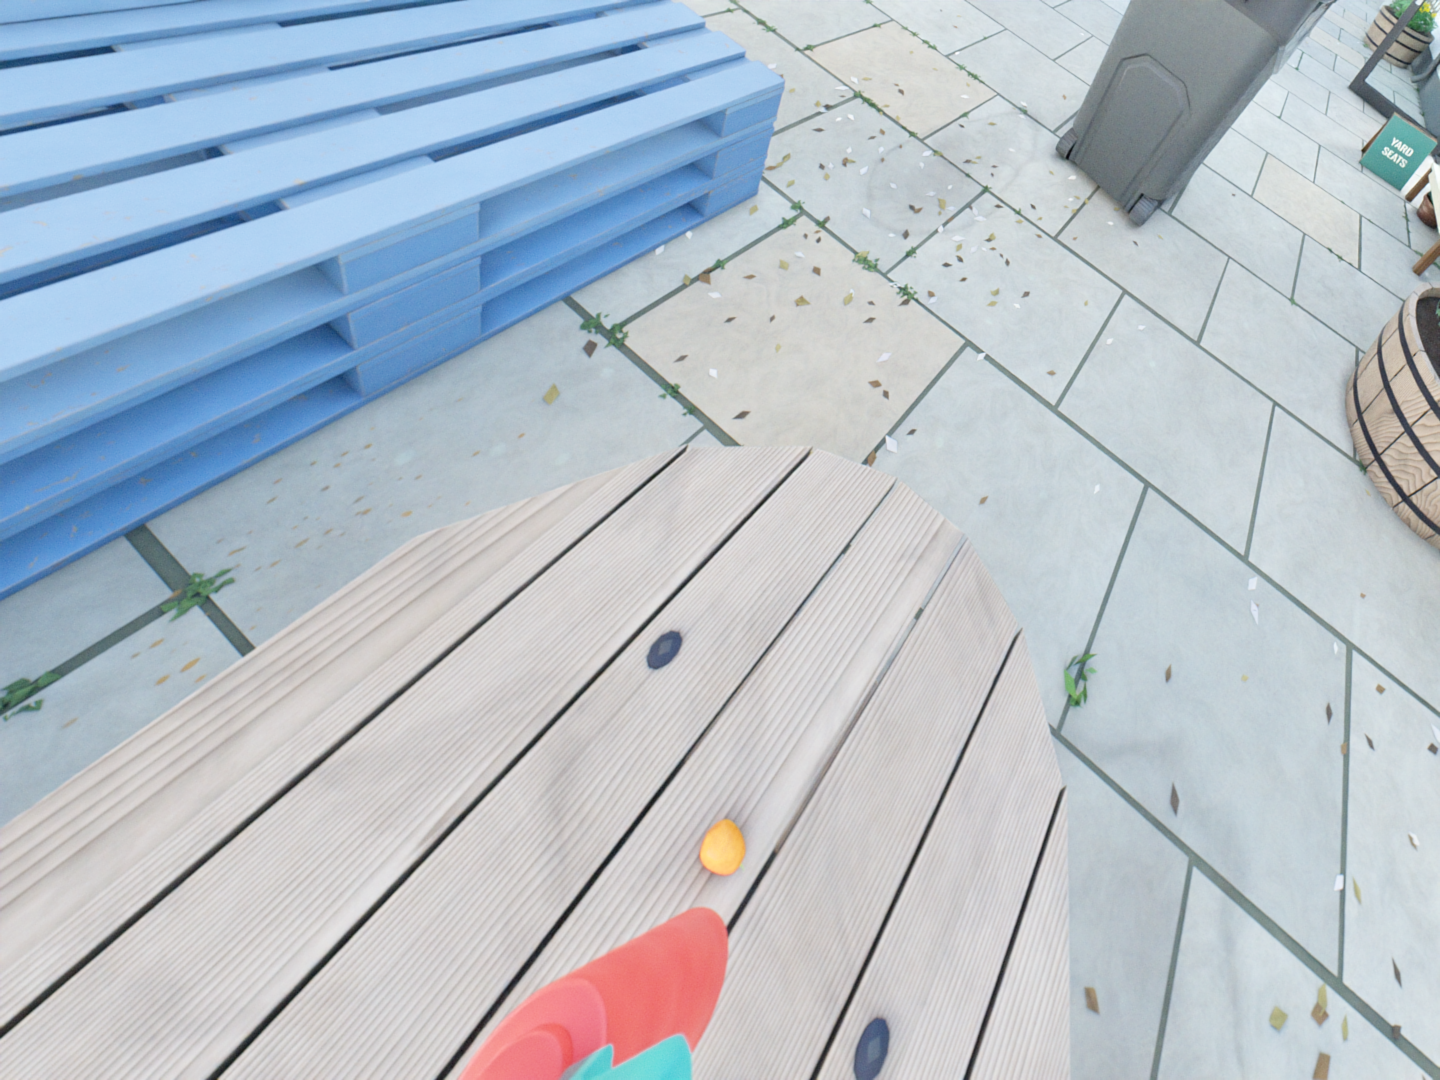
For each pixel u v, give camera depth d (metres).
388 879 0.435
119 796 0.416
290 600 0.789
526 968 0.450
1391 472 1.684
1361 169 3.458
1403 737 1.251
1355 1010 0.927
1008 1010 0.507
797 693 0.593
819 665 0.615
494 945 0.434
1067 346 1.631
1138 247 2.074
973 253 1.735
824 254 1.521
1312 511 1.572
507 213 1.019
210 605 0.761
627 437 1.070
